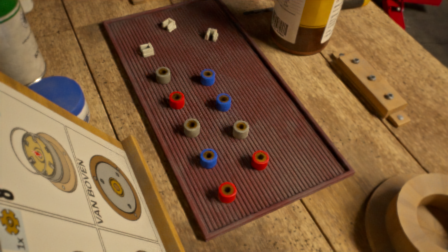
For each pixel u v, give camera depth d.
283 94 0.506
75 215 0.271
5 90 0.290
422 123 0.494
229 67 0.529
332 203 0.419
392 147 0.468
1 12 0.409
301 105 0.489
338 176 0.431
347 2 0.607
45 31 0.554
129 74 0.503
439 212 0.412
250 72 0.525
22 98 0.304
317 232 0.399
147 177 0.399
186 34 0.563
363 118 0.493
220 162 0.439
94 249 0.266
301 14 0.500
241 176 0.429
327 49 0.566
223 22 0.586
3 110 0.272
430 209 0.413
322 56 0.561
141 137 0.456
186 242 0.385
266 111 0.487
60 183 0.279
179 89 0.501
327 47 0.569
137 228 0.340
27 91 0.319
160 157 0.441
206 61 0.533
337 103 0.505
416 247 0.355
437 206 0.414
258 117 0.480
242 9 0.611
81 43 0.544
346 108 0.501
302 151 0.454
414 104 0.512
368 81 0.510
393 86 0.530
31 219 0.230
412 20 2.064
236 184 0.423
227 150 0.450
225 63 0.533
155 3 0.607
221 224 0.396
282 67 0.539
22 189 0.239
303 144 0.460
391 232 0.386
